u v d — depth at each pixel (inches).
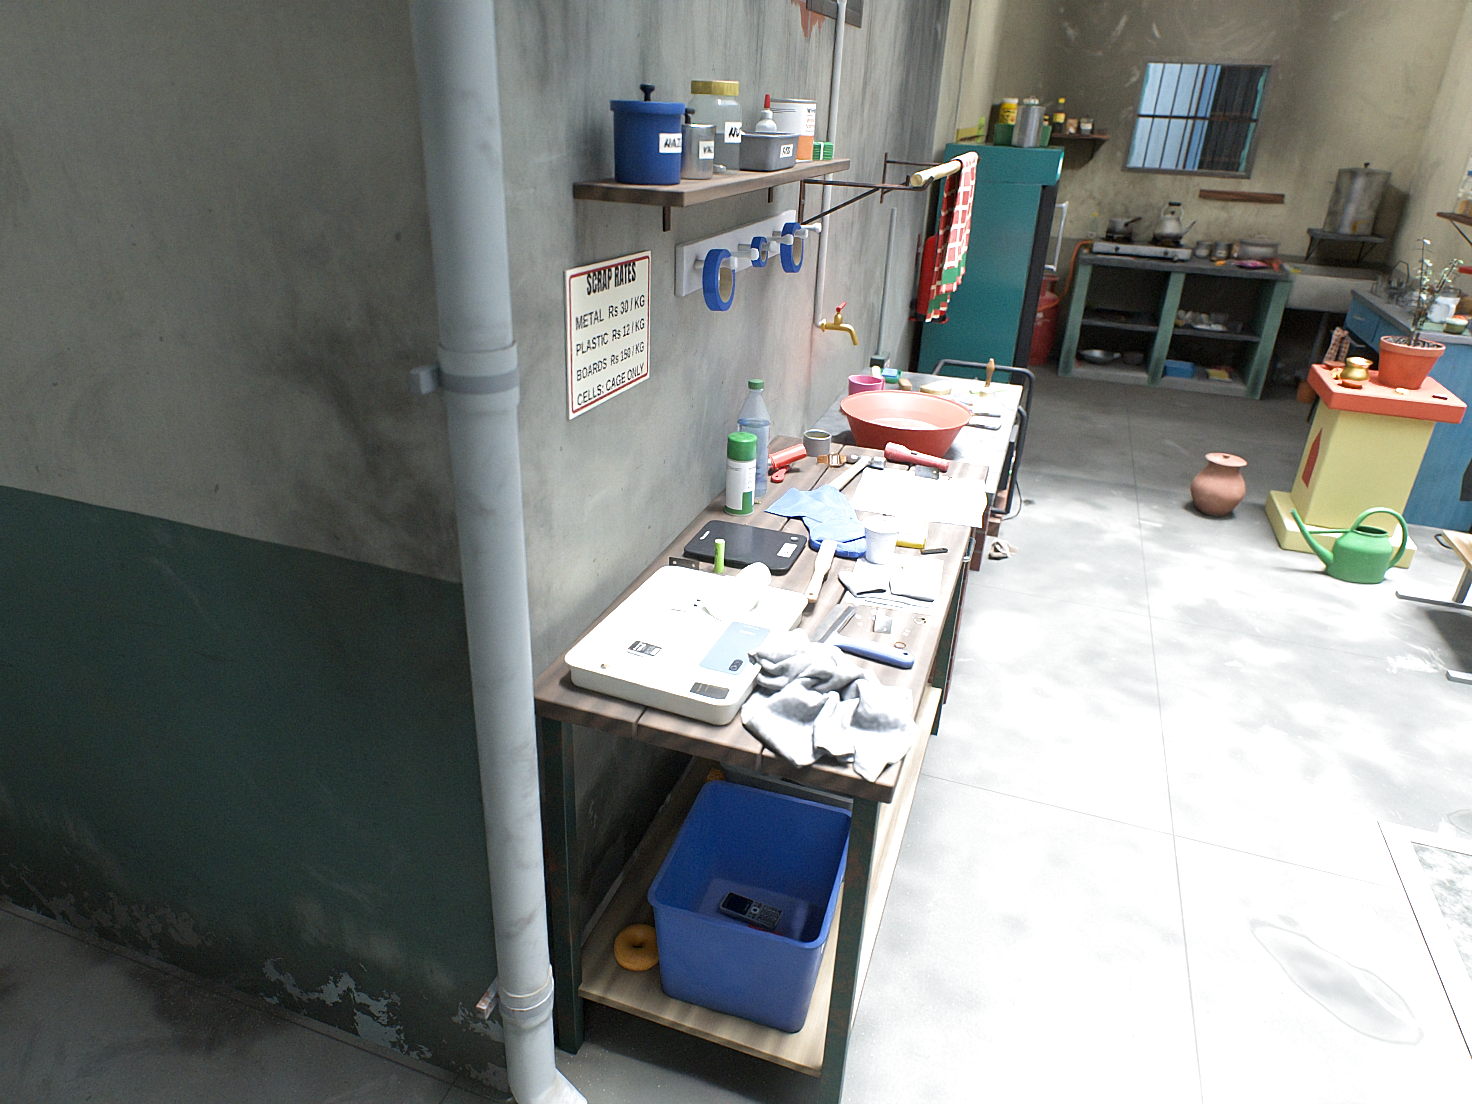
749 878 78.07
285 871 66.49
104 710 66.10
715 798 76.16
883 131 129.23
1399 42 224.63
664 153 52.42
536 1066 61.78
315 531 52.70
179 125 45.23
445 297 41.01
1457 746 110.95
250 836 66.23
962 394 134.89
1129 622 134.92
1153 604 140.16
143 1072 68.54
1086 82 248.52
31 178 49.52
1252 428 221.85
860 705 53.82
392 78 40.73
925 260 174.38
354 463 49.84
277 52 42.04
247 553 55.19
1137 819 97.30
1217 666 125.03
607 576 66.79
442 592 51.35
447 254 40.07
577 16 50.22
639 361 65.09
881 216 138.26
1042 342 264.75
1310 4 227.30
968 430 119.99
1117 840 94.37
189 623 59.39
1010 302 180.03
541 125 48.76
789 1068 70.79
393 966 66.67
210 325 49.41
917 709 57.92
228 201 46.00
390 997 68.31
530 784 52.73
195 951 74.85
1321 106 234.24
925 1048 72.74
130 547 58.41
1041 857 91.81
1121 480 187.00
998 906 85.96
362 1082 68.50
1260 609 140.05
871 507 85.55
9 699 69.53
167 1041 70.81
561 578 59.98
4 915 80.71
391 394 47.30
